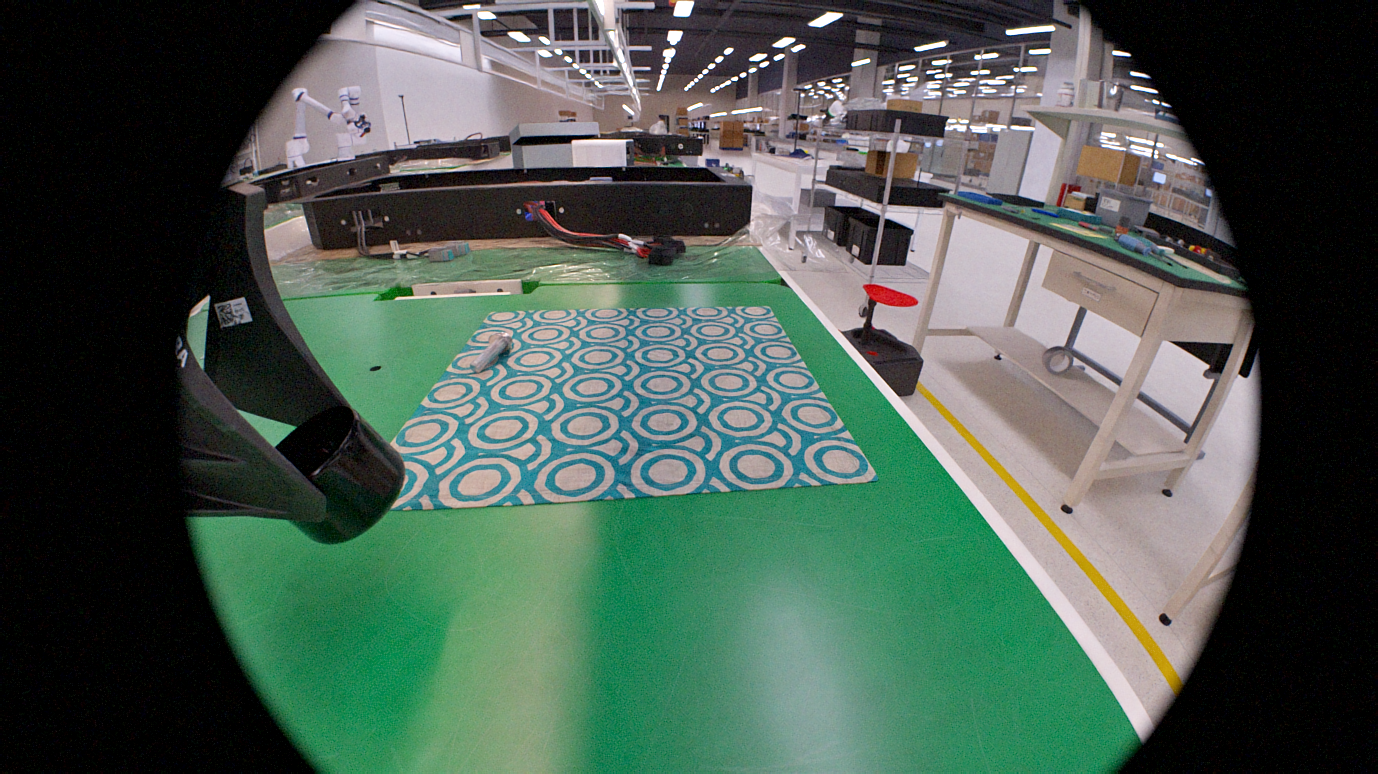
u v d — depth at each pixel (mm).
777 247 4394
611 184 878
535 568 246
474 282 672
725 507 291
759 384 426
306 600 215
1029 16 7481
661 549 261
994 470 1607
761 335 524
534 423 361
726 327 541
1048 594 244
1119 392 1209
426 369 435
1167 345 2759
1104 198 1569
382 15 2350
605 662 204
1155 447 1413
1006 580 246
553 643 210
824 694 194
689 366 453
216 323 169
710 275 723
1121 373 2341
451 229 876
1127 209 1492
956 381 2177
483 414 370
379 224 1073
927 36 11871
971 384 2157
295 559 237
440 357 457
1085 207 1938
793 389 420
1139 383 1162
